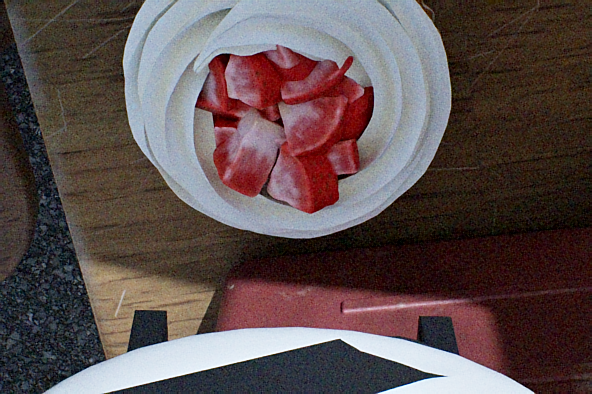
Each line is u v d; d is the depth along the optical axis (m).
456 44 0.309
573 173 0.323
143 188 0.330
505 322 0.291
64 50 0.314
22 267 1.224
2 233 0.686
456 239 0.328
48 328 1.253
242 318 0.307
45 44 0.313
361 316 0.301
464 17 0.306
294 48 0.254
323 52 0.257
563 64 0.310
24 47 0.315
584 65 0.310
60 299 1.238
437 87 0.271
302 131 0.266
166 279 0.342
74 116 0.322
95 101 0.320
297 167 0.267
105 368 0.143
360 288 0.312
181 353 0.140
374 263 0.321
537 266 0.310
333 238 0.334
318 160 0.269
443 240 0.329
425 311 0.299
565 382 0.270
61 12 0.309
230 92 0.267
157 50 0.271
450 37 0.308
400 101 0.265
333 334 0.144
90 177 0.329
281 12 0.255
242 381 0.125
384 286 0.311
